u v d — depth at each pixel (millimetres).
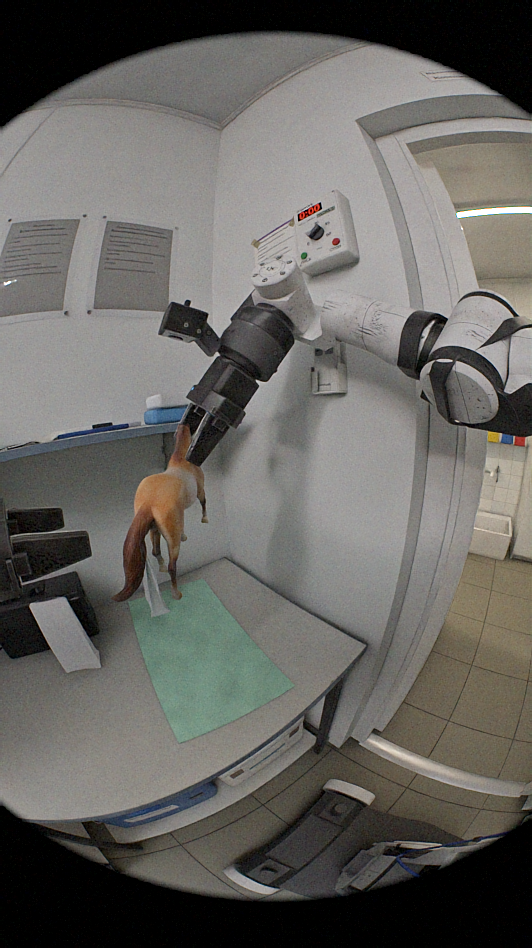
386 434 394
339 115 197
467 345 156
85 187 300
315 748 619
